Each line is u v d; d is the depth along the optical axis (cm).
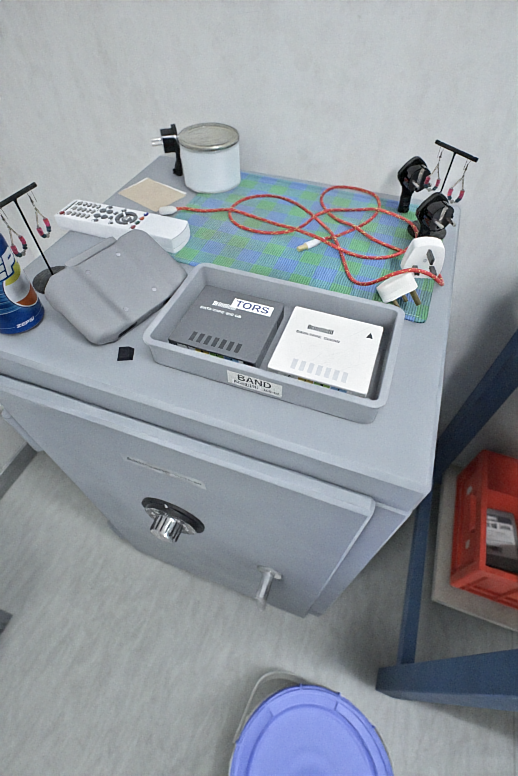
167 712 96.7
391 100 58.9
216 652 104.2
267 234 59.7
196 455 42.2
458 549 94.9
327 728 76.9
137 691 99.2
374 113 60.8
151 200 66.3
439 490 131.7
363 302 44.9
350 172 68.5
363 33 54.3
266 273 54.0
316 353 42.0
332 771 73.1
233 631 107.1
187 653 104.0
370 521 44.5
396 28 52.8
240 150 72.2
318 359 41.4
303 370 40.5
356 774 73.0
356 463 36.9
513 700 45.4
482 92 54.6
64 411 45.8
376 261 55.7
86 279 44.9
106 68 69.5
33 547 120.4
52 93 76.5
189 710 97.0
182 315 47.6
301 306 48.5
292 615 109.4
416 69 55.2
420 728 95.0
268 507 46.2
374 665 102.5
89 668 102.1
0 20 69.6
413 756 92.0
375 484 37.5
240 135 70.2
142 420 45.2
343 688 99.6
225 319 45.1
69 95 75.6
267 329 44.2
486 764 91.1
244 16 57.4
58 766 90.8
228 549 69.6
